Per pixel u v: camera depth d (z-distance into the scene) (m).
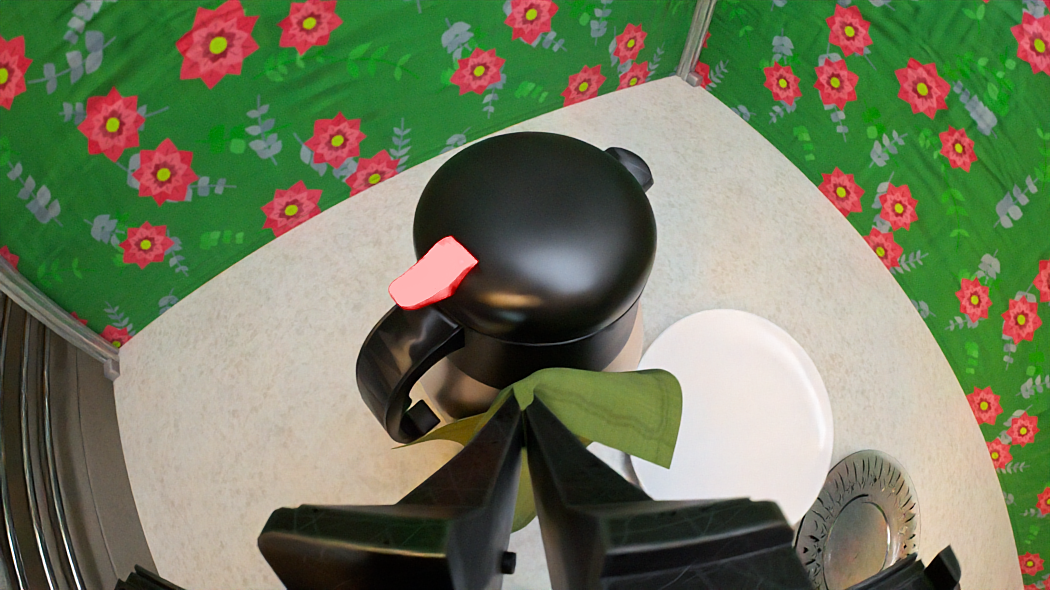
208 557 0.252
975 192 0.237
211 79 0.227
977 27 0.130
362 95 0.334
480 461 0.083
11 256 0.153
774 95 0.446
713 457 0.304
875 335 0.364
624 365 0.203
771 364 0.340
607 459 0.312
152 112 0.208
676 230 0.414
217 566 0.249
